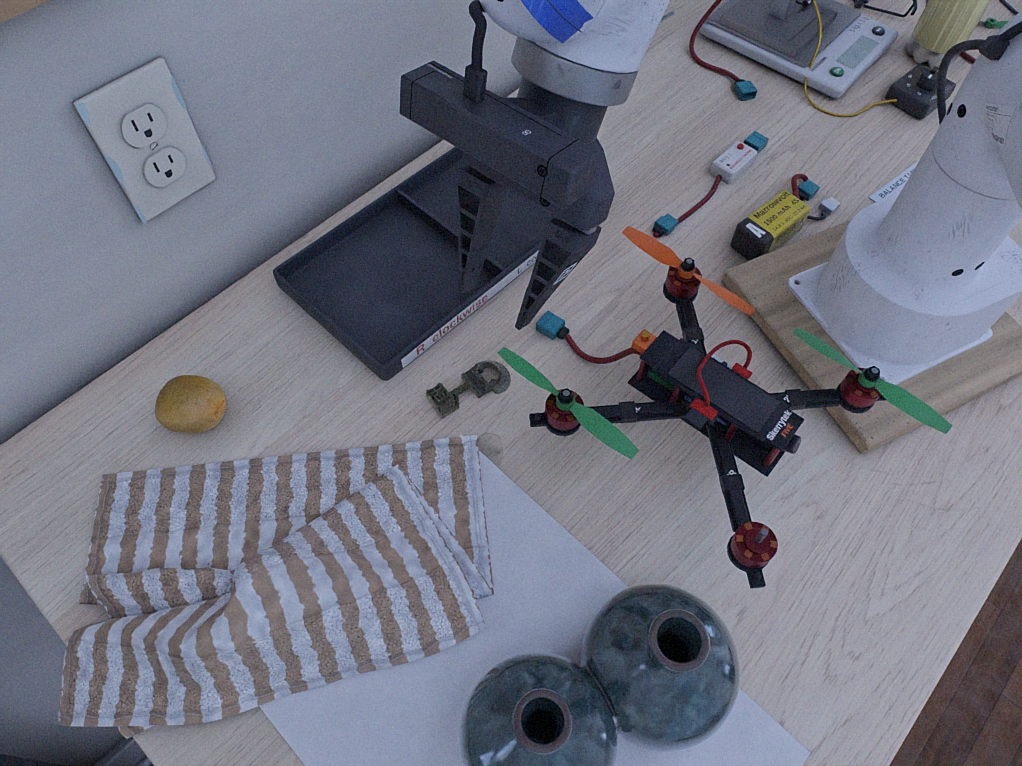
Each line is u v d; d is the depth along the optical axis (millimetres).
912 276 567
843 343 630
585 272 703
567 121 456
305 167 691
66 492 579
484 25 391
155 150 558
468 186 524
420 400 627
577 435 611
